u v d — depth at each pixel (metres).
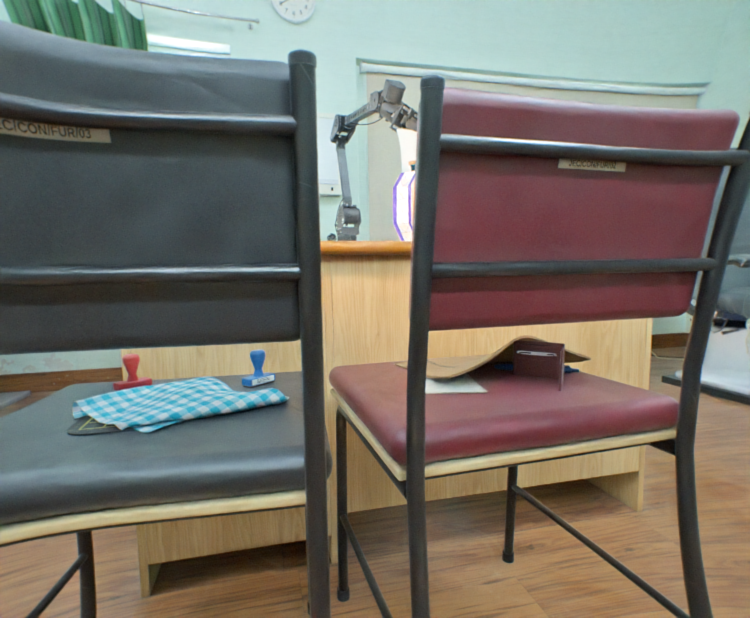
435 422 0.550
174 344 0.424
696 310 0.594
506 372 0.814
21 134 0.358
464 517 1.267
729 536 1.184
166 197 0.386
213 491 0.458
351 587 0.994
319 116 2.916
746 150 0.539
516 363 0.793
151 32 2.717
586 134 0.490
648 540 1.149
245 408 0.605
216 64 0.370
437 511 1.300
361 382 0.757
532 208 0.493
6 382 2.725
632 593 0.968
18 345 0.397
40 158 0.363
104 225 0.383
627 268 0.531
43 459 0.465
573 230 0.516
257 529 1.022
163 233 0.393
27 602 1.010
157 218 0.389
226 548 1.010
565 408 0.601
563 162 0.490
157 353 0.930
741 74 3.524
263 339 0.436
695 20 3.584
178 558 0.987
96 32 2.540
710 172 0.551
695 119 0.526
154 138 0.373
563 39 3.352
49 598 0.719
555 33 3.332
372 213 3.222
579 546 1.125
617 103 3.597
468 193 0.467
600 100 3.558
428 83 0.410
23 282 0.369
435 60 3.141
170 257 0.399
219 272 0.393
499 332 1.114
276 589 0.992
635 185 0.525
